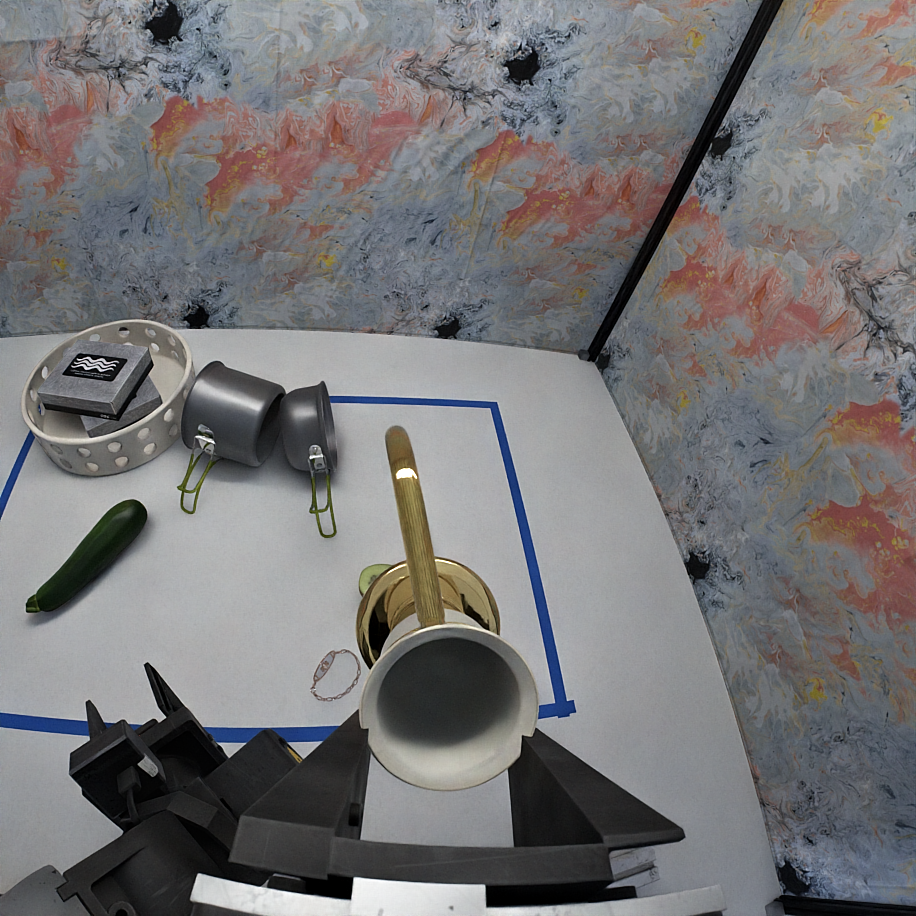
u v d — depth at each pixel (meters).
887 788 0.342
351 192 0.644
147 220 0.610
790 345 0.505
